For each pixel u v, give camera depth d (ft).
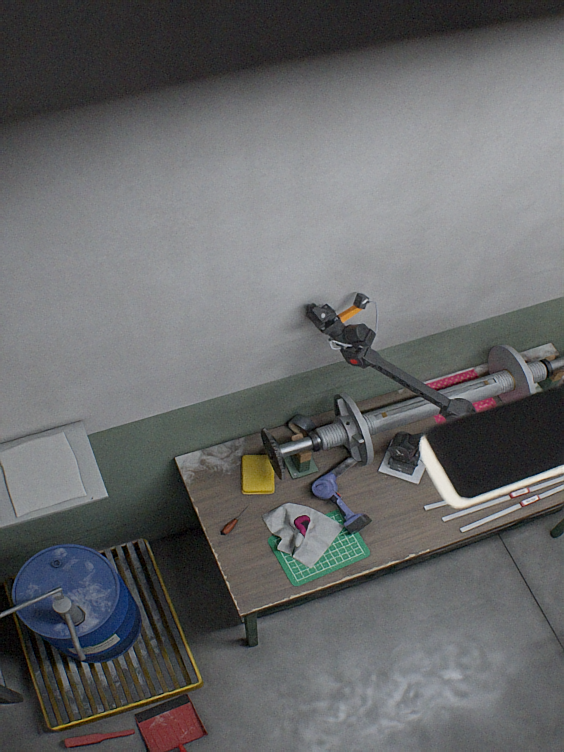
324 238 7.437
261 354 8.875
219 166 6.149
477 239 8.372
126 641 11.039
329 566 9.648
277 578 9.560
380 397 10.920
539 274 9.539
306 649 11.921
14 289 6.520
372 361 8.467
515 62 6.228
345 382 10.221
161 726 11.222
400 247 8.004
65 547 10.155
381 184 7.032
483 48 5.977
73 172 5.667
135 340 7.788
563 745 11.199
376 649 11.946
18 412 8.147
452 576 12.588
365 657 11.877
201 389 9.080
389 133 6.485
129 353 7.946
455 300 9.364
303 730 11.276
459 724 11.361
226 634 12.008
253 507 10.035
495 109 6.658
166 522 12.291
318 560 9.684
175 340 8.037
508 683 11.695
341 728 11.304
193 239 6.797
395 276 8.446
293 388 9.857
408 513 10.047
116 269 6.776
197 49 5.116
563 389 3.751
